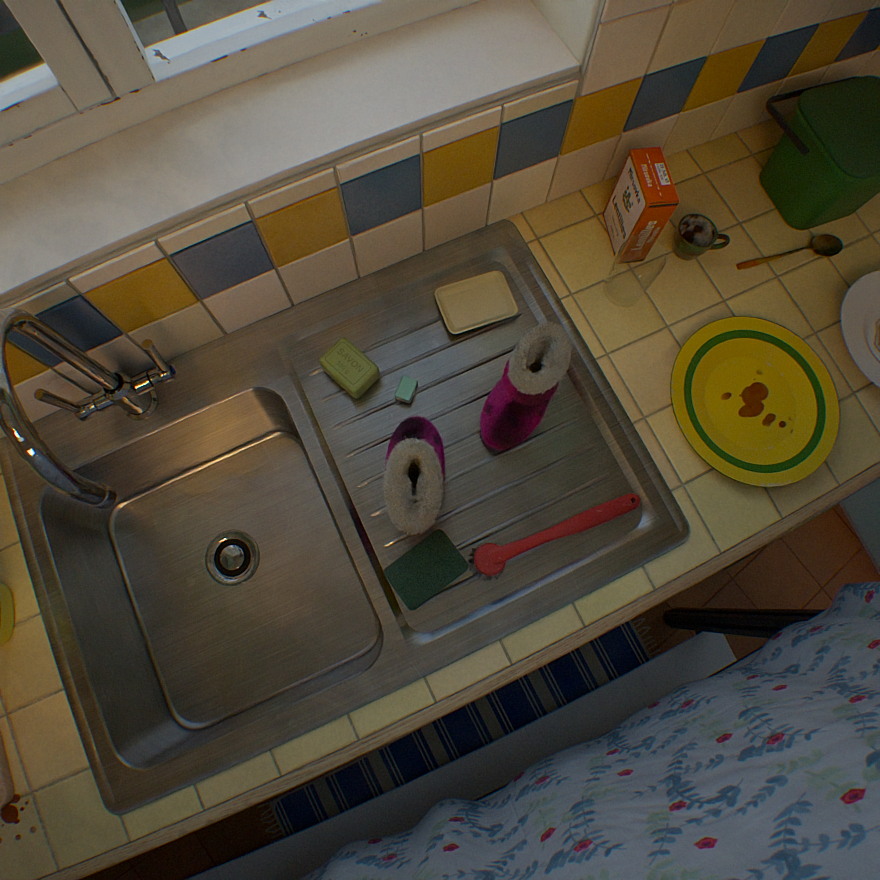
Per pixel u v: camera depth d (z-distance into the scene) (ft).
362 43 2.282
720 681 2.725
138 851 2.256
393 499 2.326
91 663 2.497
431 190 2.545
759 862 1.342
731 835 1.515
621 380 2.813
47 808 2.293
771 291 2.948
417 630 2.521
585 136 2.658
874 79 2.656
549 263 2.979
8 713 2.394
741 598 5.387
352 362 2.701
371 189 2.362
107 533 3.132
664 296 2.934
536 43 2.286
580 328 2.884
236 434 3.138
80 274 2.051
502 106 2.261
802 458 2.651
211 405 2.772
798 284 2.962
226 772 2.349
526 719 5.102
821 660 2.385
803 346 2.793
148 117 2.166
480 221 2.950
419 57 2.261
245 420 3.046
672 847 1.567
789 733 1.853
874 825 1.225
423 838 2.435
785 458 2.662
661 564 2.584
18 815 2.281
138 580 3.095
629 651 5.255
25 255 2.023
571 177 2.935
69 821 2.281
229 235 2.228
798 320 2.906
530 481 2.694
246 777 2.345
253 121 2.174
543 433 2.745
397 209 2.561
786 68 2.799
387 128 2.163
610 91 2.427
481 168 2.554
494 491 2.674
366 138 2.150
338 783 4.954
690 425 2.689
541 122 2.434
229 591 3.085
